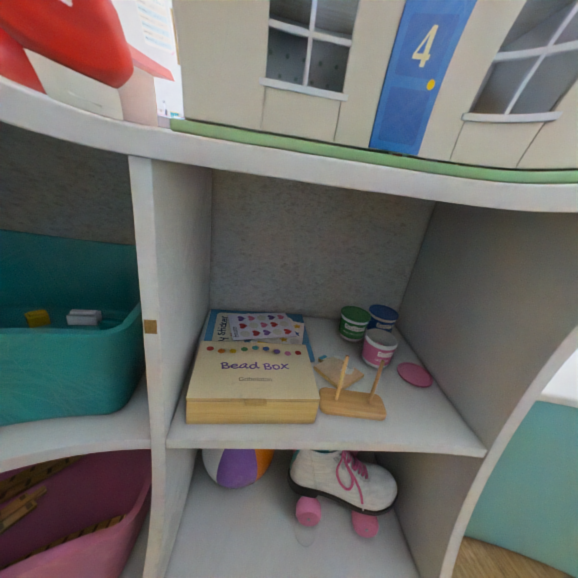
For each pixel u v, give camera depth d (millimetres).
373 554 638
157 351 335
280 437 427
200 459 742
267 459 654
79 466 705
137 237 279
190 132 301
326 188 612
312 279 699
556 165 365
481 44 309
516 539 751
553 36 318
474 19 301
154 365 343
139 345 443
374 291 729
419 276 682
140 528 612
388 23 292
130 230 613
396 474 707
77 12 271
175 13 277
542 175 355
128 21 3945
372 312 688
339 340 670
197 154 249
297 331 662
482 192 286
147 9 3911
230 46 286
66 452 388
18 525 642
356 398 501
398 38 295
